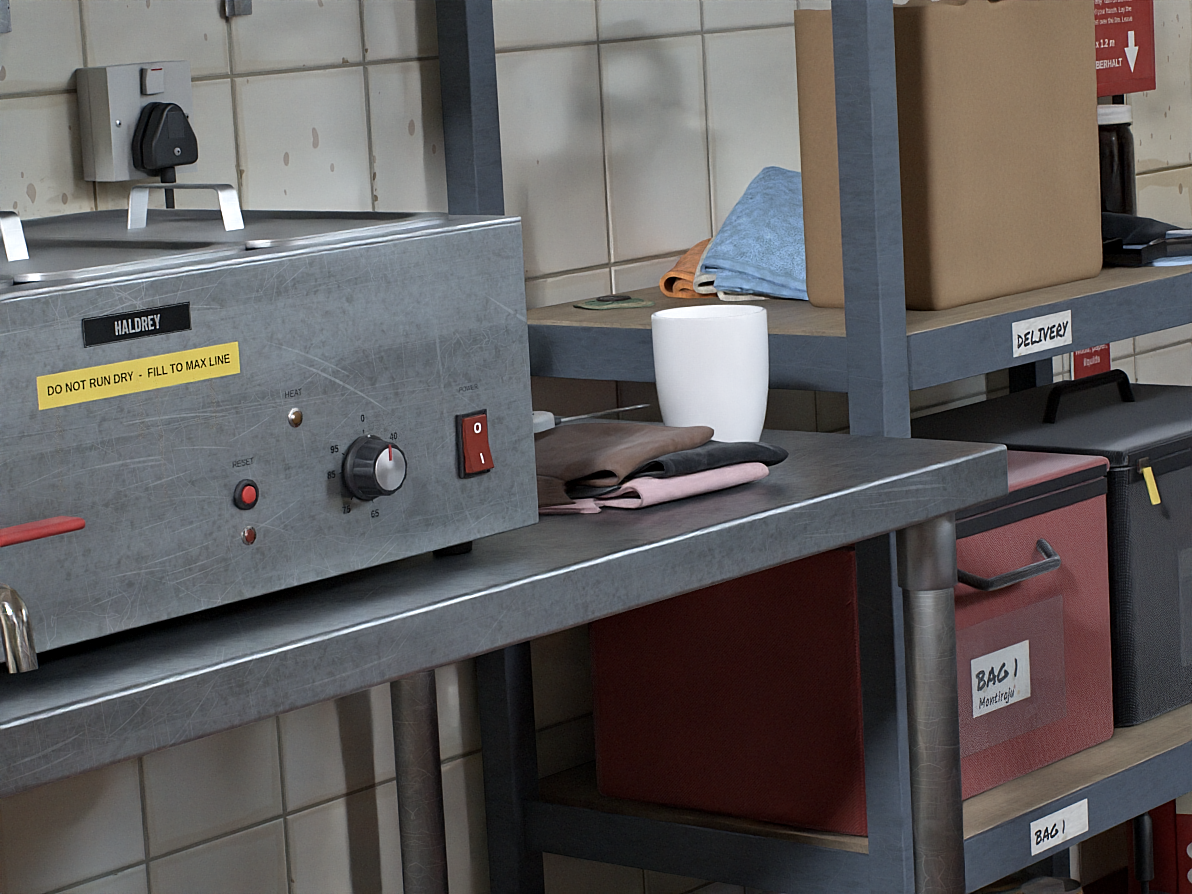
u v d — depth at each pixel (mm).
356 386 1964
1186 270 2936
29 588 1778
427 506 2018
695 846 2776
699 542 2130
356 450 1959
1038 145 2830
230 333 1882
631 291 3017
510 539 2130
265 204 2683
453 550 2085
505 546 2106
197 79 2620
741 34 3159
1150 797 2914
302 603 1957
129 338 1823
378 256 1973
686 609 2790
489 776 2898
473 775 2918
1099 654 2960
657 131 3068
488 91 2809
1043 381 3513
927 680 2409
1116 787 2868
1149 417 3168
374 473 1951
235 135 2656
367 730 2809
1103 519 2953
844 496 2252
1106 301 2812
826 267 2793
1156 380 3795
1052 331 2747
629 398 3057
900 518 2305
